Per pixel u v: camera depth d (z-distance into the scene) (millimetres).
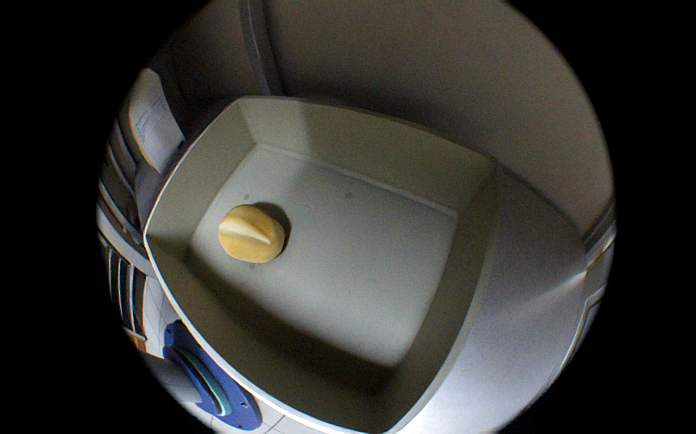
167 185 204
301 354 209
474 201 229
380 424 94
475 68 218
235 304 238
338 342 217
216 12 145
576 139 137
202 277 255
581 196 199
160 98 228
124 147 301
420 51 247
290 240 280
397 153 249
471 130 330
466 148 192
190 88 618
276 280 255
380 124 224
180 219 249
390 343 213
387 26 224
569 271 207
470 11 110
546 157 245
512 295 223
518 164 313
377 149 259
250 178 335
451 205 276
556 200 286
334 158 315
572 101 83
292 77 418
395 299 238
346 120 240
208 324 150
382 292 243
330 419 91
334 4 199
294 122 282
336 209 298
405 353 202
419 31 209
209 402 159
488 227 156
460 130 345
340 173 326
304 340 218
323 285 251
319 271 259
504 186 308
